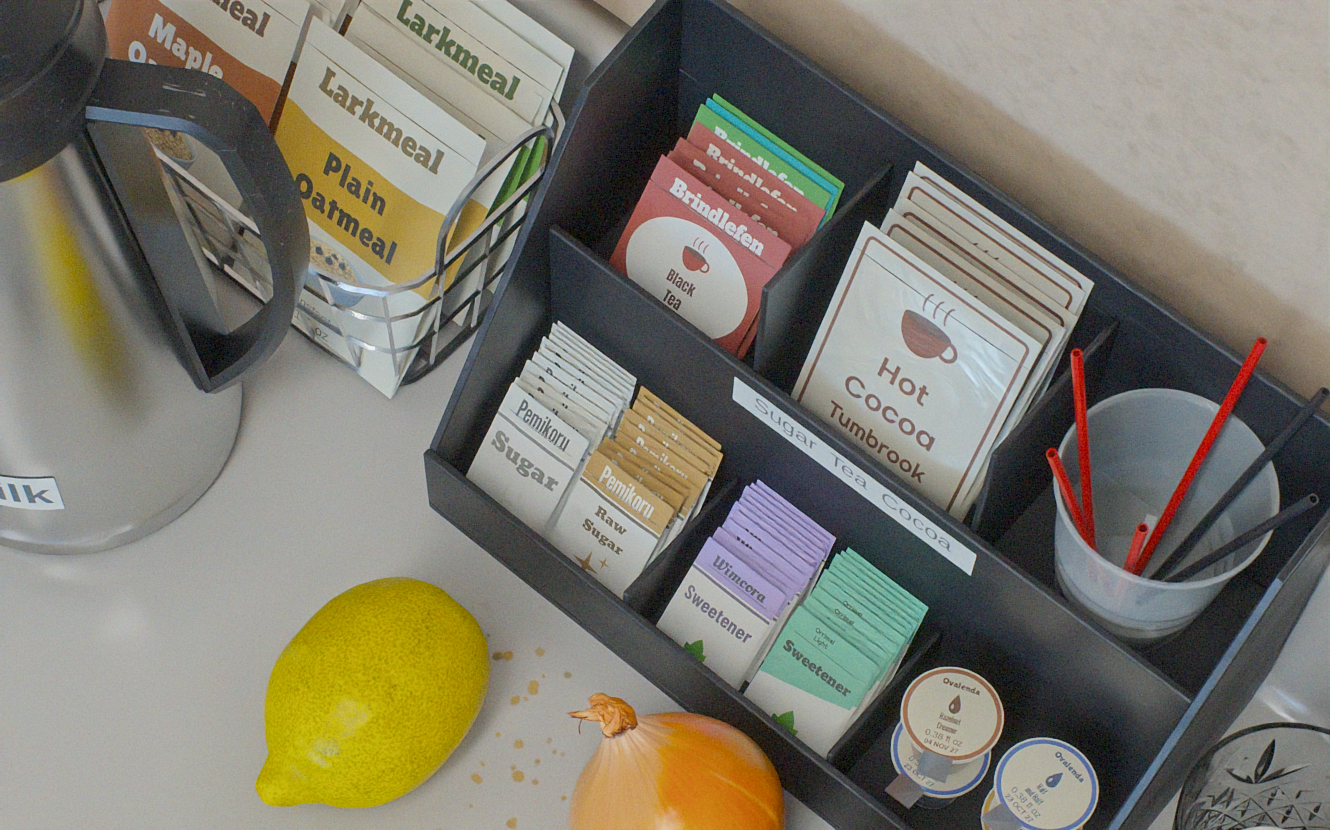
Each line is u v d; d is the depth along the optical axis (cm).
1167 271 92.4
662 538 101.9
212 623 103.9
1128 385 93.0
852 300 93.4
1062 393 89.9
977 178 90.8
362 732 94.8
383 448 107.9
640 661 102.1
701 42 96.7
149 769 100.9
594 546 102.7
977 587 94.5
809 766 97.4
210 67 107.9
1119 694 92.7
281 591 104.6
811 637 99.6
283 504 106.5
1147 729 93.1
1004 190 95.9
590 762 95.4
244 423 108.3
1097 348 90.1
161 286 95.5
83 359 94.6
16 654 103.1
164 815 100.0
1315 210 84.5
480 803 100.5
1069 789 93.7
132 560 105.1
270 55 106.4
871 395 94.4
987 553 92.2
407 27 106.4
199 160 109.9
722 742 94.6
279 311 95.1
